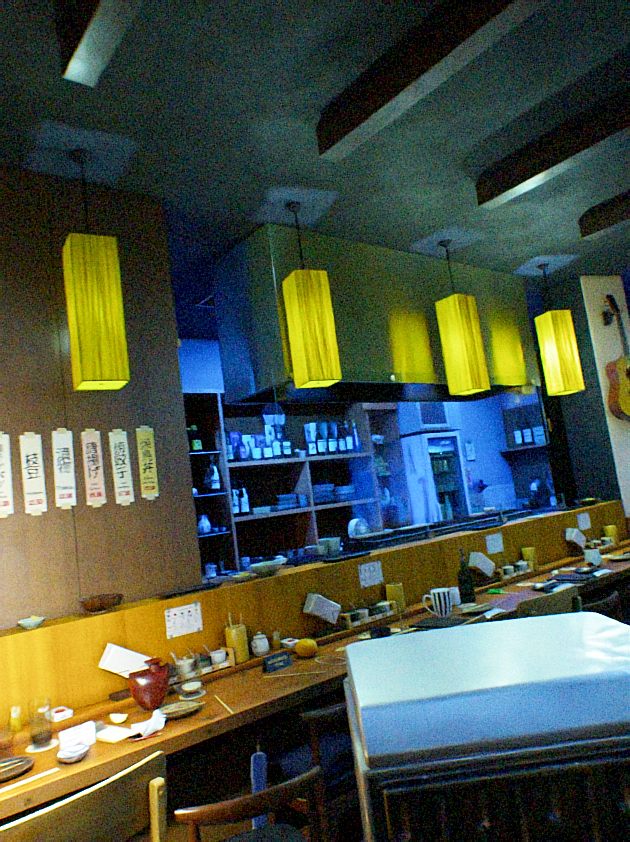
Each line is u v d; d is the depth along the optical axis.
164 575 2.681
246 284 3.577
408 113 2.577
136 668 2.298
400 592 3.135
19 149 2.480
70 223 2.699
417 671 1.426
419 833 1.159
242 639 2.550
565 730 1.174
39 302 2.558
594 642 1.472
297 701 2.170
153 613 2.434
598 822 1.161
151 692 2.148
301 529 5.702
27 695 2.117
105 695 2.272
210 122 2.466
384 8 1.996
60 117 2.319
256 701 2.109
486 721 1.199
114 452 2.640
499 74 2.401
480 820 1.170
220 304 3.807
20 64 2.033
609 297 5.042
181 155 2.666
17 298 2.507
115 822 1.414
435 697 1.249
